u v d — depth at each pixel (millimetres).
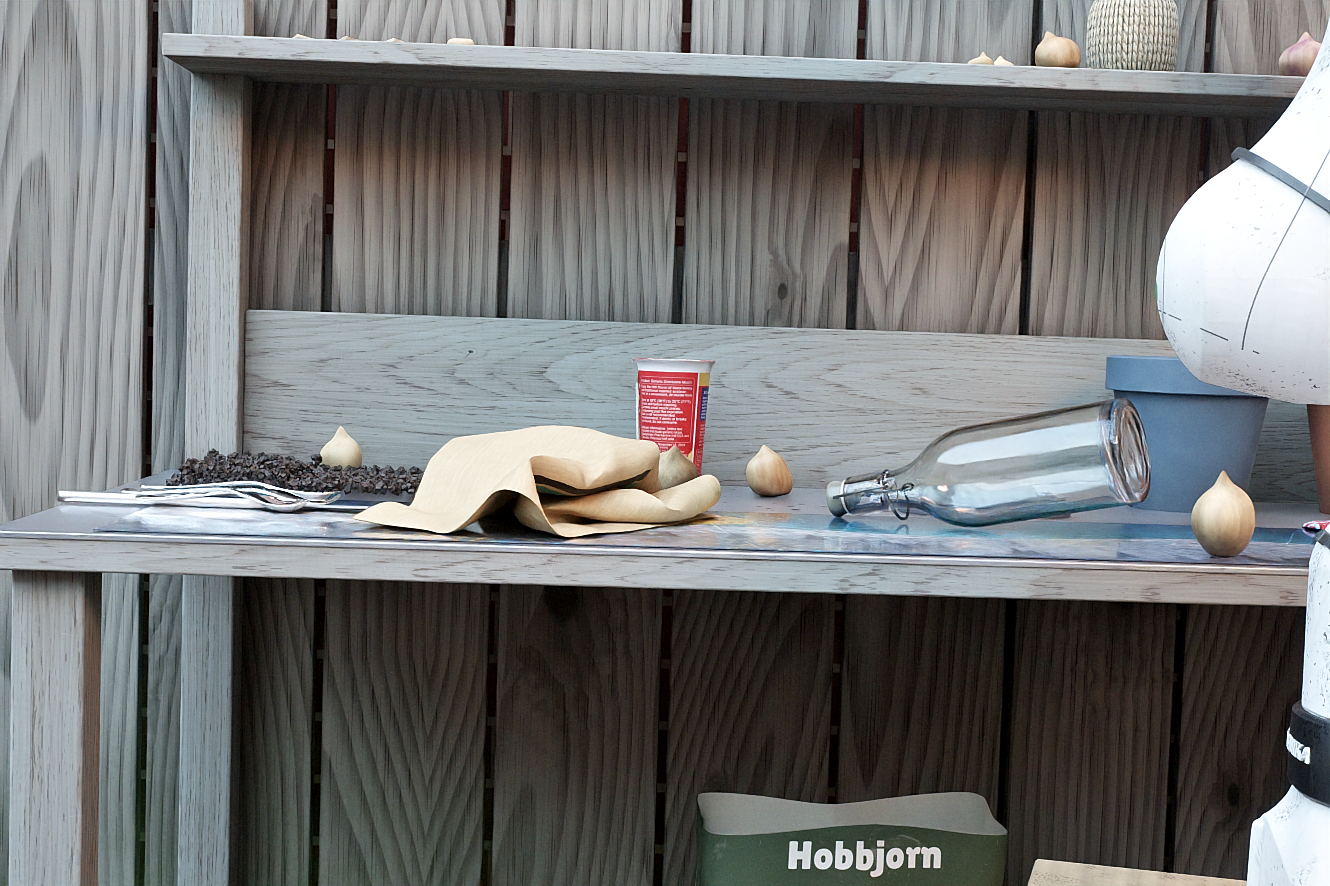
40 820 1185
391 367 1671
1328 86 829
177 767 1714
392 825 1724
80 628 1178
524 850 1729
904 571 1172
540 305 1698
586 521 1296
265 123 1679
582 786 1727
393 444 1676
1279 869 849
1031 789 1741
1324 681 847
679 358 1679
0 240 1678
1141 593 1178
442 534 1200
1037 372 1690
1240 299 828
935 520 1399
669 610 1961
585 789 1728
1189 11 1699
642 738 1726
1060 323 1714
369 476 1506
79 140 1675
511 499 1252
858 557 1170
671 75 1539
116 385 1690
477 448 1308
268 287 1689
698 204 1696
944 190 1703
